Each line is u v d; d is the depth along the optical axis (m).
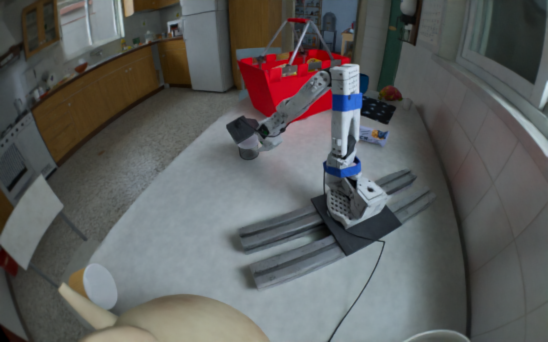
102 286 0.235
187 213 0.414
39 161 1.144
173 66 2.842
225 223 0.403
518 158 0.224
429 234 0.373
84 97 1.688
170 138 1.961
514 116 0.231
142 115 2.400
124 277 0.272
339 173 0.346
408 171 0.477
